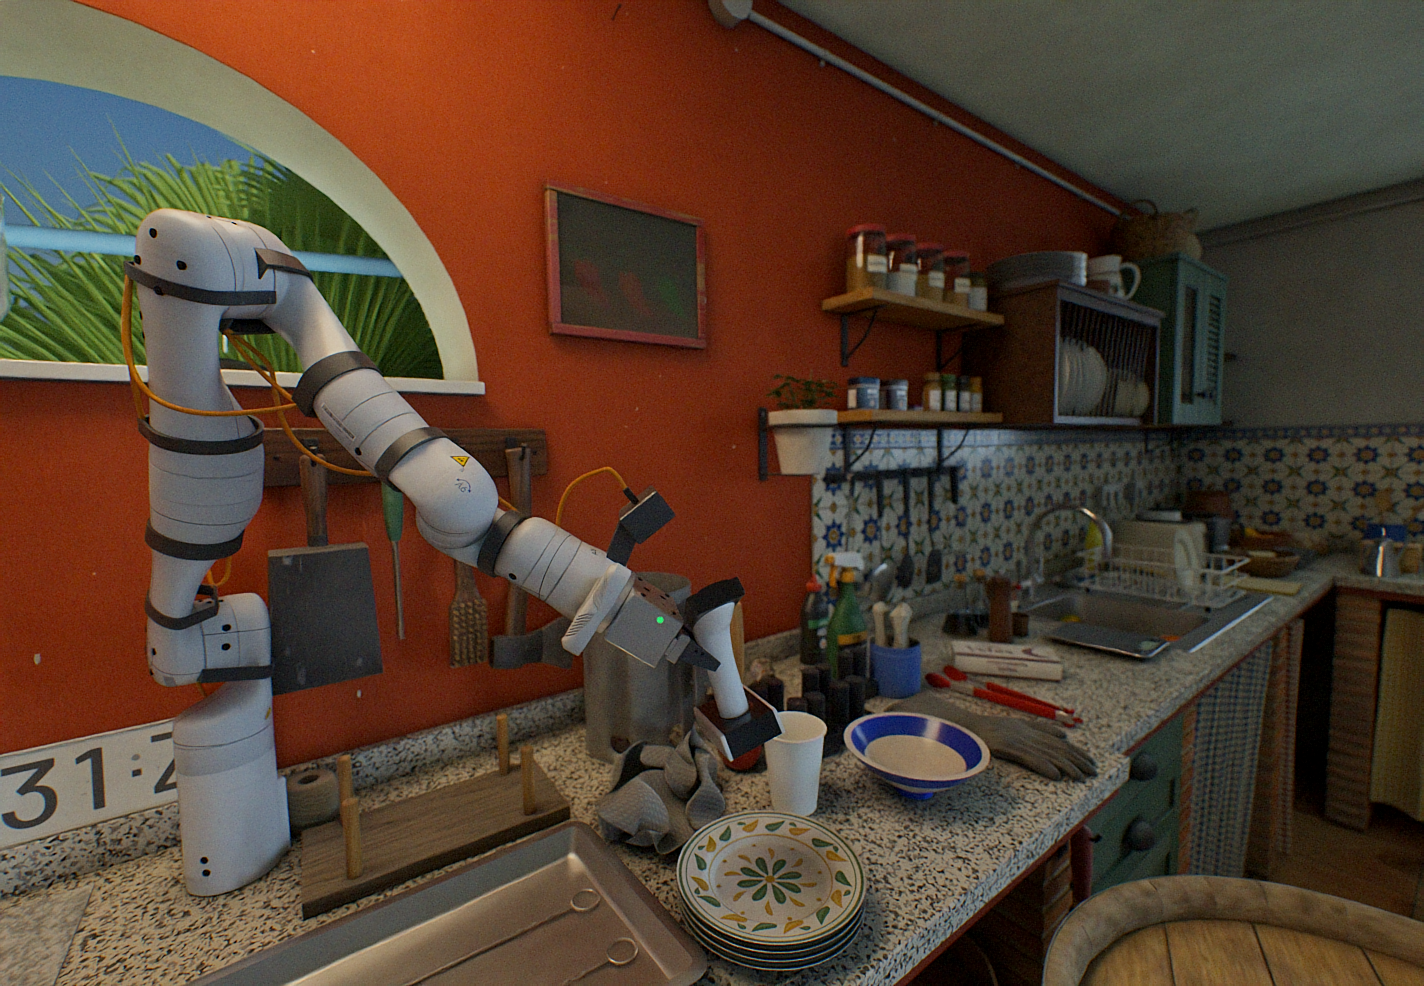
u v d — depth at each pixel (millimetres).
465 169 949
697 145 1207
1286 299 2616
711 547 1275
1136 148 2013
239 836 682
